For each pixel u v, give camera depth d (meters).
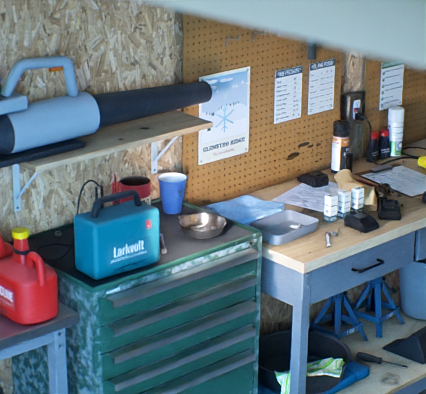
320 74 4.658
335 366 4.565
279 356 4.690
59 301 3.703
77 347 3.688
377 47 0.997
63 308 3.564
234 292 3.918
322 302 5.081
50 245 3.880
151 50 4.083
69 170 3.984
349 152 4.941
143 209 3.683
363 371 4.609
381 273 4.300
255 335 4.097
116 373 3.706
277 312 4.901
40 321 3.457
